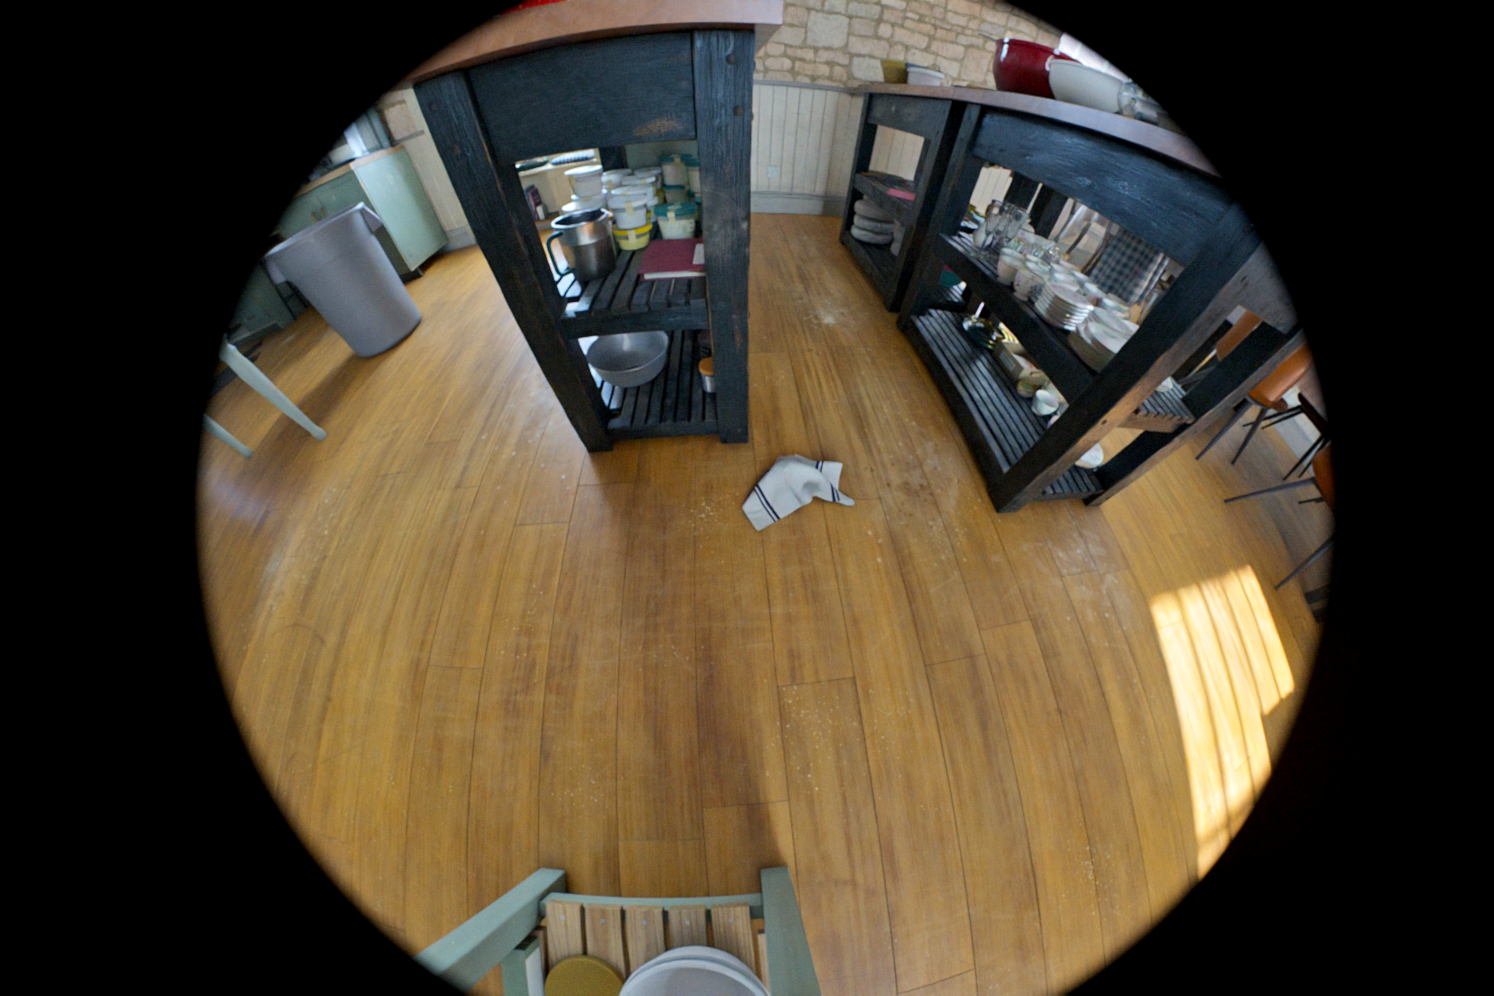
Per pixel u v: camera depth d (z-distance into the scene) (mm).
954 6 1102
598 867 509
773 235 2064
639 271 682
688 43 291
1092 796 577
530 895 391
